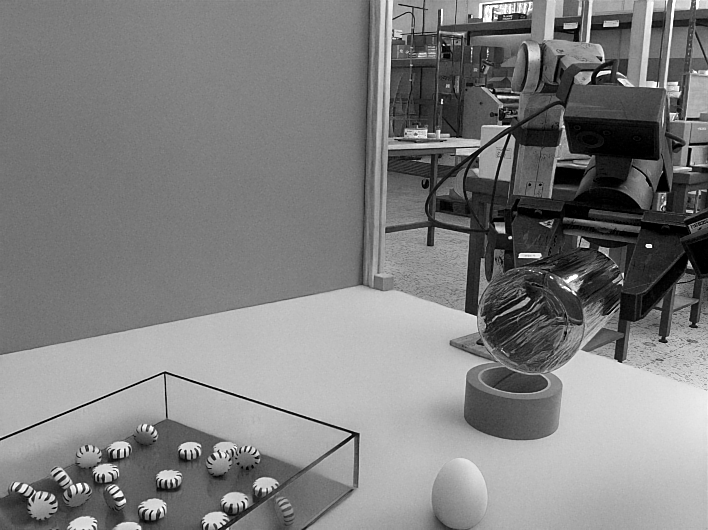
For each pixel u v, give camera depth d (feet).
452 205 23.967
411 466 2.270
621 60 44.216
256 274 3.936
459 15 53.301
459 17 53.329
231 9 3.522
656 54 42.475
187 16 3.381
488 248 3.271
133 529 1.823
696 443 2.452
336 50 3.987
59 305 3.257
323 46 3.925
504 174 8.910
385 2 4.049
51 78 3.038
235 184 3.738
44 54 2.999
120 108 3.261
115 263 3.394
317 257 4.193
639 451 2.391
